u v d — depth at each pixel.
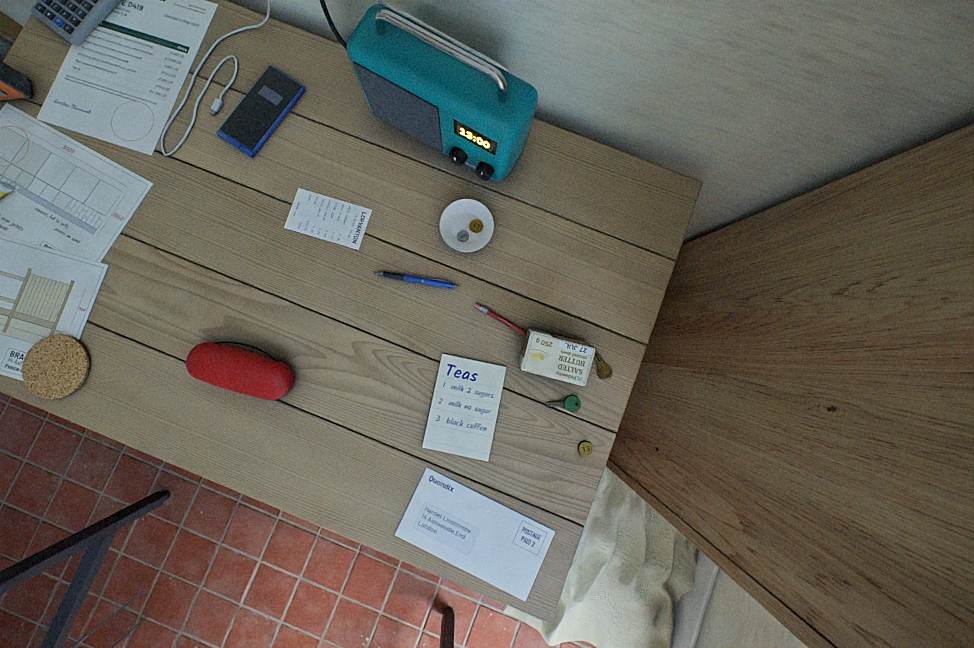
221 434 0.538
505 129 0.434
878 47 0.352
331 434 0.540
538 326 0.560
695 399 0.596
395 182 0.582
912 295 0.355
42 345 0.542
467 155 0.527
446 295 0.564
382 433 0.541
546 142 0.592
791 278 0.504
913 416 0.319
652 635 1.198
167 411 0.540
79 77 0.594
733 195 0.641
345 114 0.593
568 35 0.466
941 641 0.256
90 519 1.227
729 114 0.487
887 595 0.291
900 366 0.342
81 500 1.231
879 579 0.299
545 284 0.567
